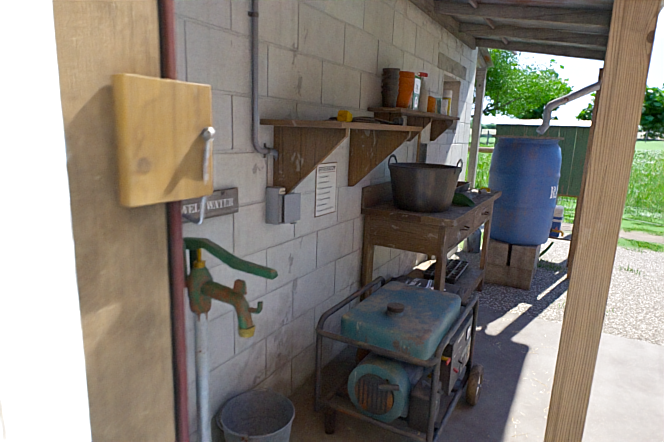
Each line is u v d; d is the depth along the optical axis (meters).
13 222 0.399
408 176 2.414
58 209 0.432
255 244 1.750
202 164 0.558
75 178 0.443
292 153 1.722
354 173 2.339
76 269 0.457
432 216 2.371
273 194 1.740
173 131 0.512
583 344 1.148
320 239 2.198
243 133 1.600
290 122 1.597
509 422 2.019
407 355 1.564
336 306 1.897
